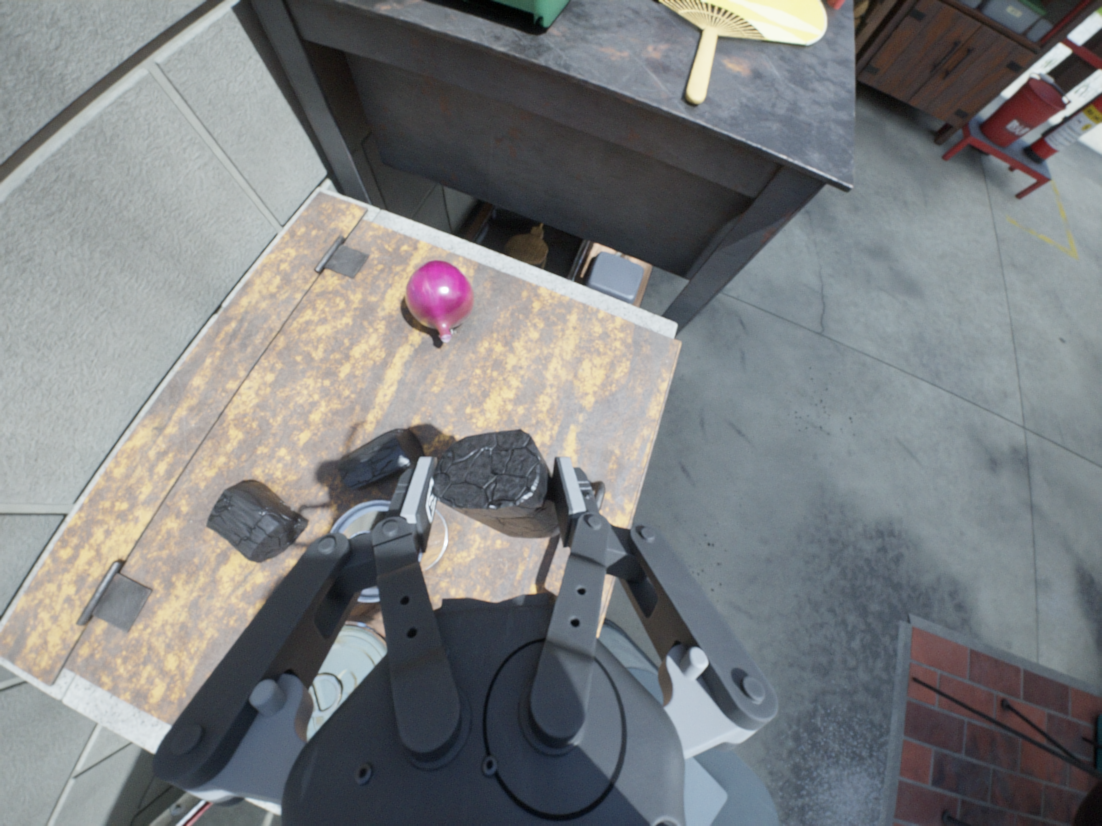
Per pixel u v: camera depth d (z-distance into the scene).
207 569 0.295
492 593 0.315
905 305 1.289
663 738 0.067
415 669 0.068
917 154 1.613
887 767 0.822
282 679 0.076
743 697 0.074
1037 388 1.252
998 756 0.843
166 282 0.322
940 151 1.652
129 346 0.311
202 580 0.292
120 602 0.278
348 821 0.054
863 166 1.520
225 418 0.334
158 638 0.276
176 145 0.284
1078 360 1.332
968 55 1.305
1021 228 1.551
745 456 1.031
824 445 1.071
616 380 0.389
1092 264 1.558
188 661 0.274
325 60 0.380
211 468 0.319
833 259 1.314
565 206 0.414
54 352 0.259
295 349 0.361
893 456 1.087
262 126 0.347
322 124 0.373
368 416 0.349
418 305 0.328
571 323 0.405
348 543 0.102
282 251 0.395
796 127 0.254
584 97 0.266
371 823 0.054
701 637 0.085
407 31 0.263
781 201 0.278
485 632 0.084
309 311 0.376
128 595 0.280
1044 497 1.110
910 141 1.640
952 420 1.156
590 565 0.097
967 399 1.192
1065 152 1.883
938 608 0.958
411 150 0.417
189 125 0.287
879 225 1.409
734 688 0.075
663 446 1.013
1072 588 1.022
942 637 0.924
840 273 1.296
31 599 0.272
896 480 1.063
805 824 0.772
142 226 0.285
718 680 0.077
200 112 0.290
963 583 0.988
